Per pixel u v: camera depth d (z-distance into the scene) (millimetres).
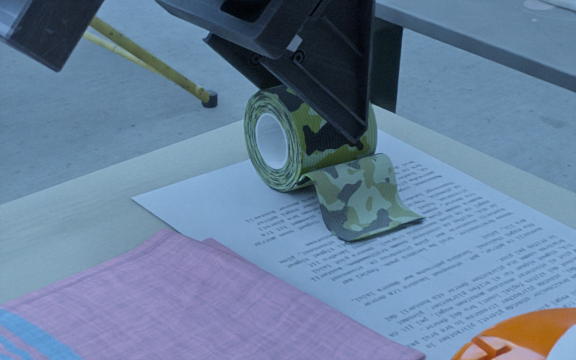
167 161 734
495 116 2908
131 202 690
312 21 645
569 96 3026
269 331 570
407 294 619
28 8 549
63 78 2991
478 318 603
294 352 558
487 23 839
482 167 745
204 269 610
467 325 598
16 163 2604
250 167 729
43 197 690
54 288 606
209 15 634
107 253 642
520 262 650
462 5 867
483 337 538
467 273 638
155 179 714
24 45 554
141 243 652
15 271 624
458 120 2880
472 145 2770
